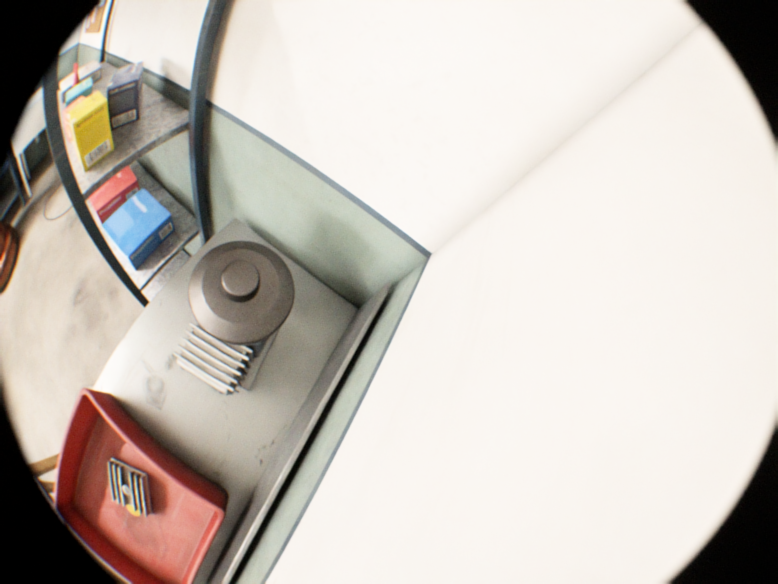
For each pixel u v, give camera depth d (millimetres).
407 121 308
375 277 584
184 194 666
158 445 264
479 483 93
